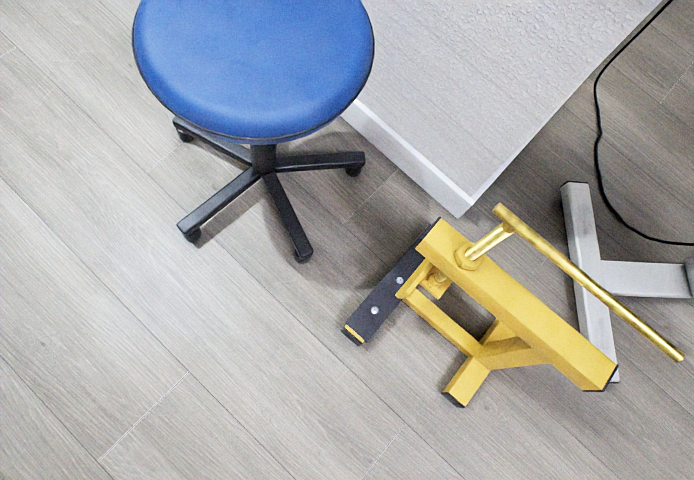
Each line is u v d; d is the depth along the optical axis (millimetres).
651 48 1451
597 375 742
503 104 834
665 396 1116
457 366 1075
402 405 1033
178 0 664
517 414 1059
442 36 822
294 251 1064
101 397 961
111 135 1137
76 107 1148
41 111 1133
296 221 1055
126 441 943
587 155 1298
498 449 1030
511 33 721
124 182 1106
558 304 1152
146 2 658
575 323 1143
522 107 808
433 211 1185
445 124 984
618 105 1366
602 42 633
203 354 1012
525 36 708
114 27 1230
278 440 980
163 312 1028
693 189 1309
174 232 1085
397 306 1099
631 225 1248
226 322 1039
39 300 1002
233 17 667
